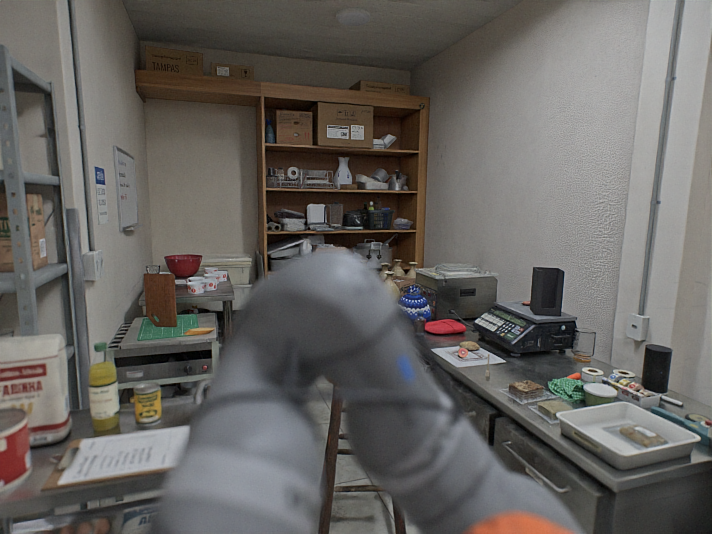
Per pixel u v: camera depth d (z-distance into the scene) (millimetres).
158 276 2433
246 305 505
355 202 4732
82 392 1915
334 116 4023
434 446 495
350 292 444
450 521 493
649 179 2124
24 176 1404
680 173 1988
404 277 3904
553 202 2842
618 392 1956
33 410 1247
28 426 1245
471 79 3658
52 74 1718
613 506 1420
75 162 1830
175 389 3078
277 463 360
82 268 1861
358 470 2572
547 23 2845
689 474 1482
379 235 4873
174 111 4085
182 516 329
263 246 4098
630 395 1900
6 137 1326
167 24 3556
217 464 352
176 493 346
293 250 4193
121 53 3006
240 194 4371
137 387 1401
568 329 2479
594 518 1409
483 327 2679
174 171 4159
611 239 2447
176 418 1423
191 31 3691
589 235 2585
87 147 2027
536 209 2990
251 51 4161
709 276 1983
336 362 455
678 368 2095
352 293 444
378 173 4403
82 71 2002
